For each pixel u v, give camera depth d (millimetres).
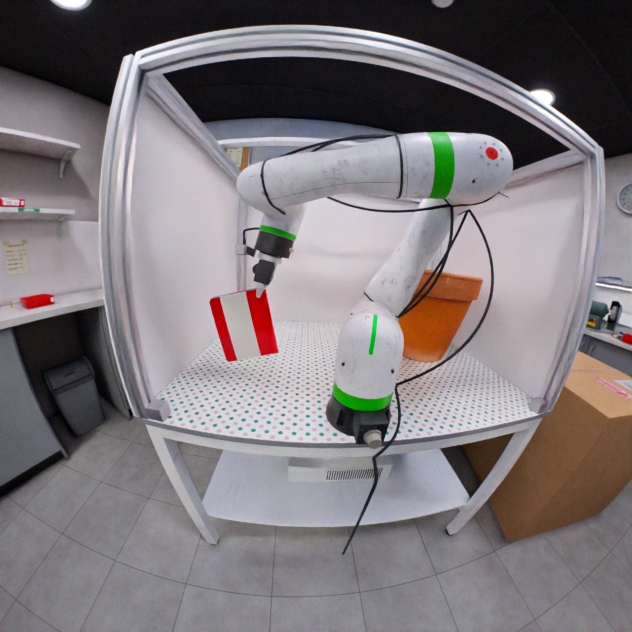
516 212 548
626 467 311
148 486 770
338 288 1163
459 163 252
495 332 680
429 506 618
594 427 350
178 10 407
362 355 368
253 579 483
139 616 247
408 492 695
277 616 363
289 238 522
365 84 1040
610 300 926
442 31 501
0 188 489
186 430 380
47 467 609
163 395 467
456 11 366
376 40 196
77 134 814
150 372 442
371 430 353
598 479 353
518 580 330
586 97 419
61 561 279
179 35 557
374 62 230
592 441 341
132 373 344
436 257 1078
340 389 416
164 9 377
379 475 758
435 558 532
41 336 910
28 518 336
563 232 381
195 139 490
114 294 301
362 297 567
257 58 831
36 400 605
